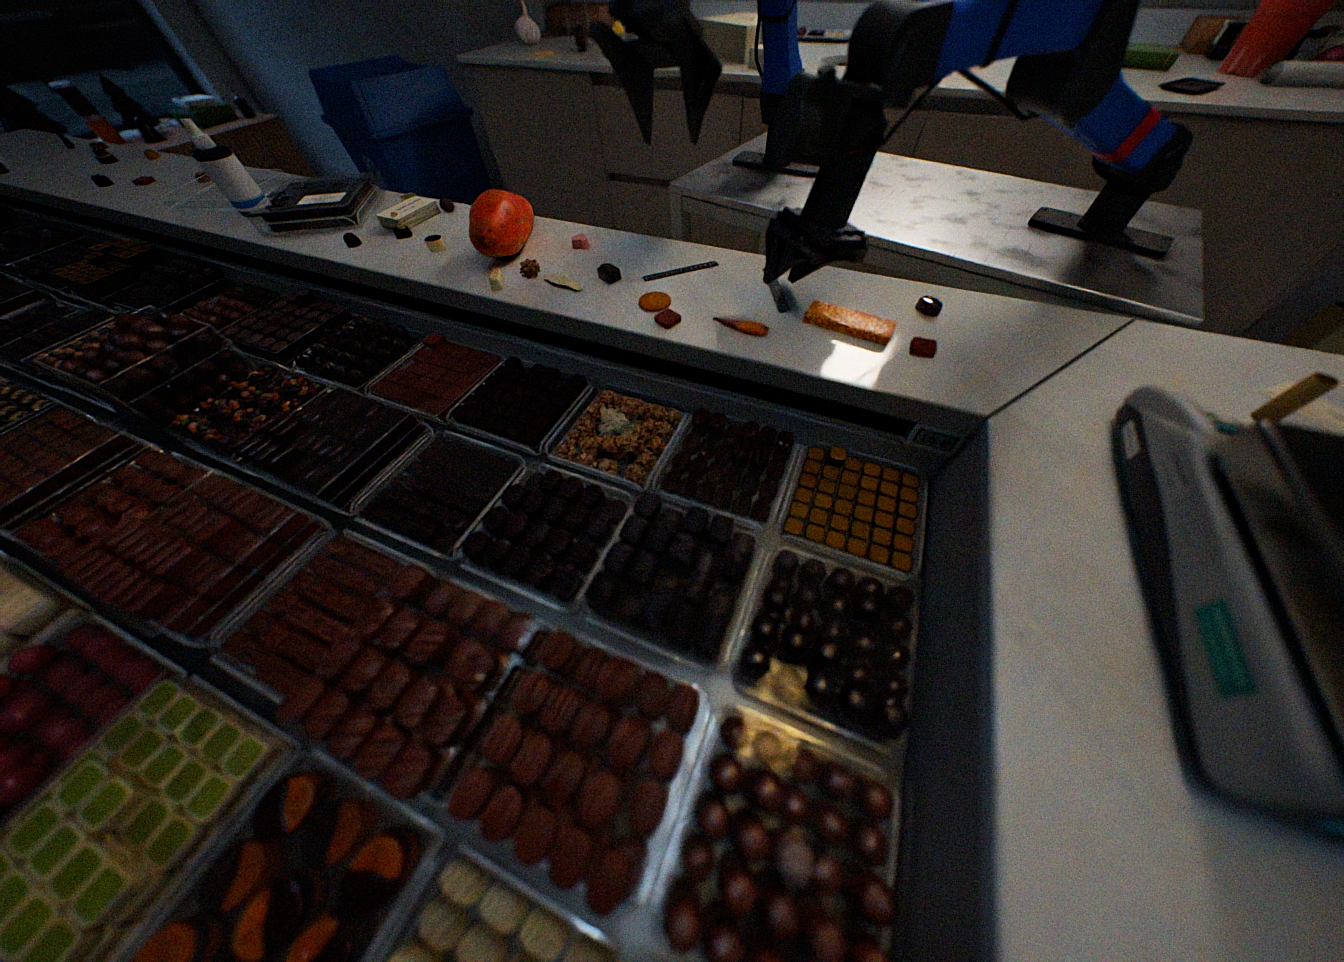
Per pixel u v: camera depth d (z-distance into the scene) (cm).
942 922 27.6
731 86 141.7
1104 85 45.7
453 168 205.8
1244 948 22.3
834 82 39.1
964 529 43.3
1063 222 70.1
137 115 234.2
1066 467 41.7
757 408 60.9
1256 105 102.3
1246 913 23.0
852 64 42.4
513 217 65.7
